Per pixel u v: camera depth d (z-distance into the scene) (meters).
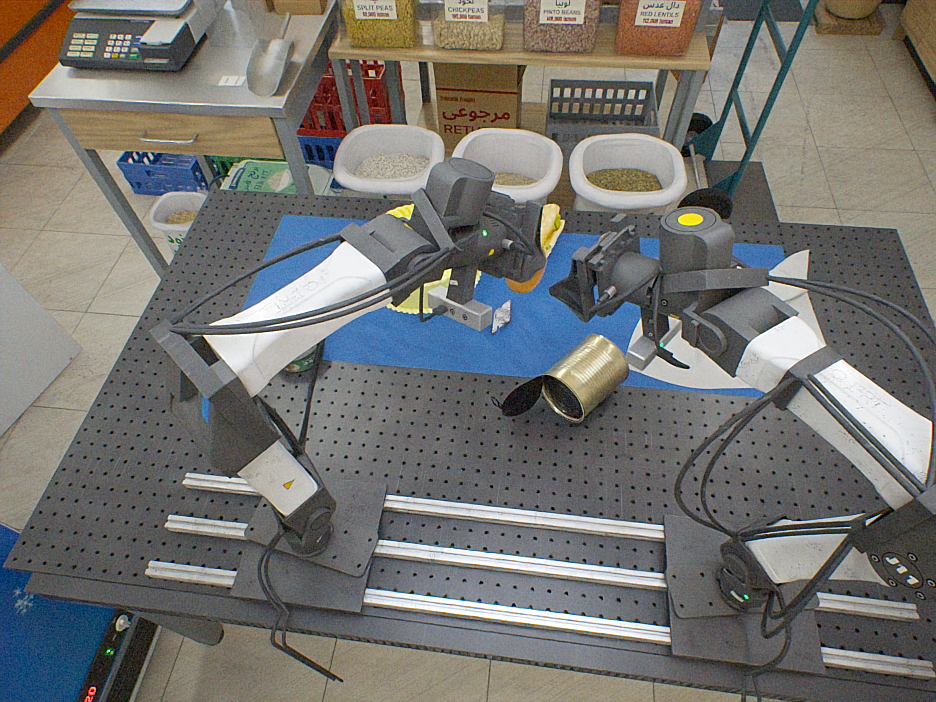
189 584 0.905
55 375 2.044
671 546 0.884
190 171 2.430
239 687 1.496
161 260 1.999
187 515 0.967
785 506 0.939
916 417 0.497
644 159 1.740
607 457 0.997
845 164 2.526
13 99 2.746
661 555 0.903
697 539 0.888
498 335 1.142
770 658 0.796
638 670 0.820
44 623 1.129
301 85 1.627
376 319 1.181
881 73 2.890
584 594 0.877
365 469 1.001
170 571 0.900
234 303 1.220
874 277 1.195
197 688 1.498
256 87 1.451
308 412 0.767
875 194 2.416
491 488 0.986
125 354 1.156
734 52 3.044
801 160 2.551
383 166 1.798
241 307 1.213
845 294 1.174
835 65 2.943
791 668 0.789
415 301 1.164
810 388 0.517
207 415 0.534
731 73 2.940
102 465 1.023
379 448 1.022
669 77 2.940
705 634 0.815
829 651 0.804
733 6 3.298
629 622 0.833
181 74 1.512
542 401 1.062
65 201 2.579
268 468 0.675
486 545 0.921
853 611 0.834
